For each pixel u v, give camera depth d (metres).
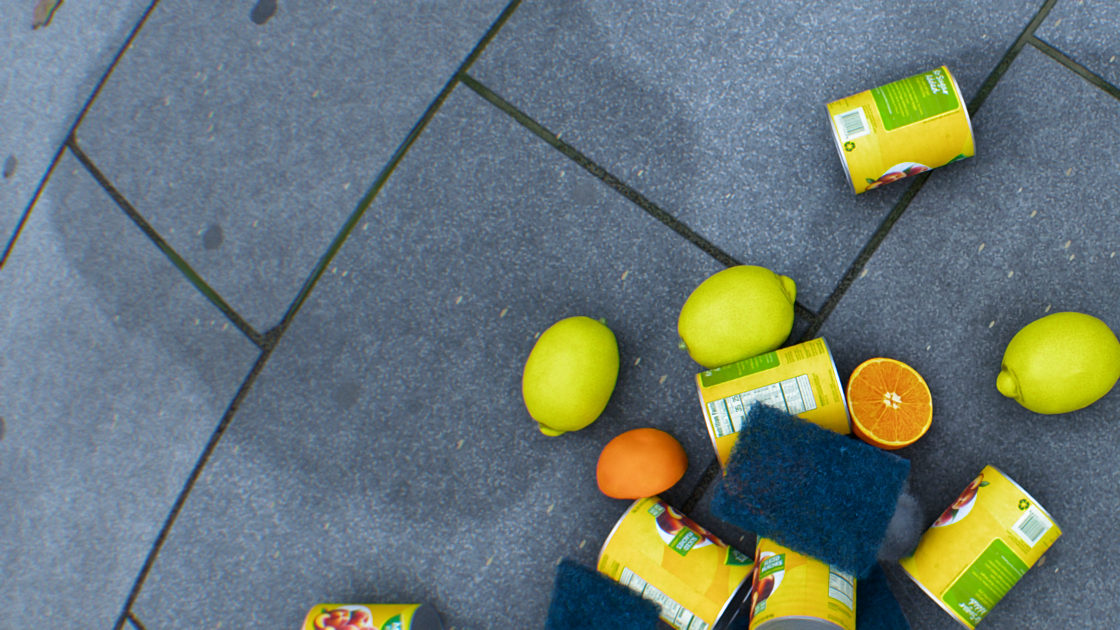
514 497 0.959
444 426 0.969
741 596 0.920
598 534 0.955
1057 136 1.014
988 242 0.998
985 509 0.891
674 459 0.916
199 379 0.973
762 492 0.912
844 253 0.995
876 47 1.026
